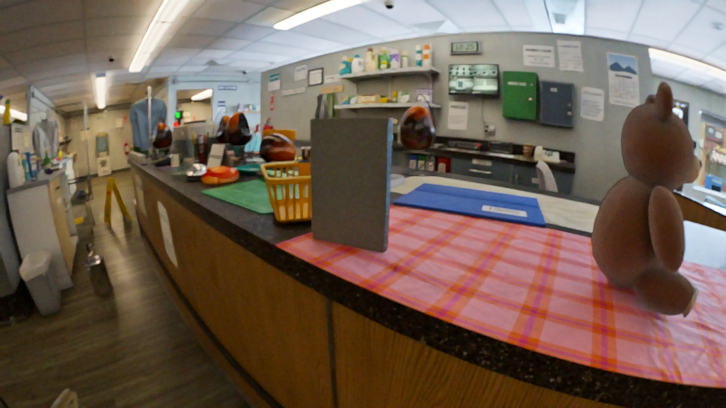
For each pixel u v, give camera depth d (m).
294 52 4.397
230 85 5.962
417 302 0.262
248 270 0.545
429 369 0.299
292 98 4.159
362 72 2.955
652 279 0.183
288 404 0.623
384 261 0.346
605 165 1.835
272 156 1.009
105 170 6.754
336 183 0.372
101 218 3.035
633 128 0.200
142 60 3.042
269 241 0.397
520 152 2.324
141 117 2.585
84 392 0.676
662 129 0.164
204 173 0.776
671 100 0.142
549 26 2.221
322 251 0.370
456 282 0.295
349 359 0.393
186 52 3.457
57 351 0.807
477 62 2.391
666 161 0.164
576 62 1.788
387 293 0.278
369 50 2.878
